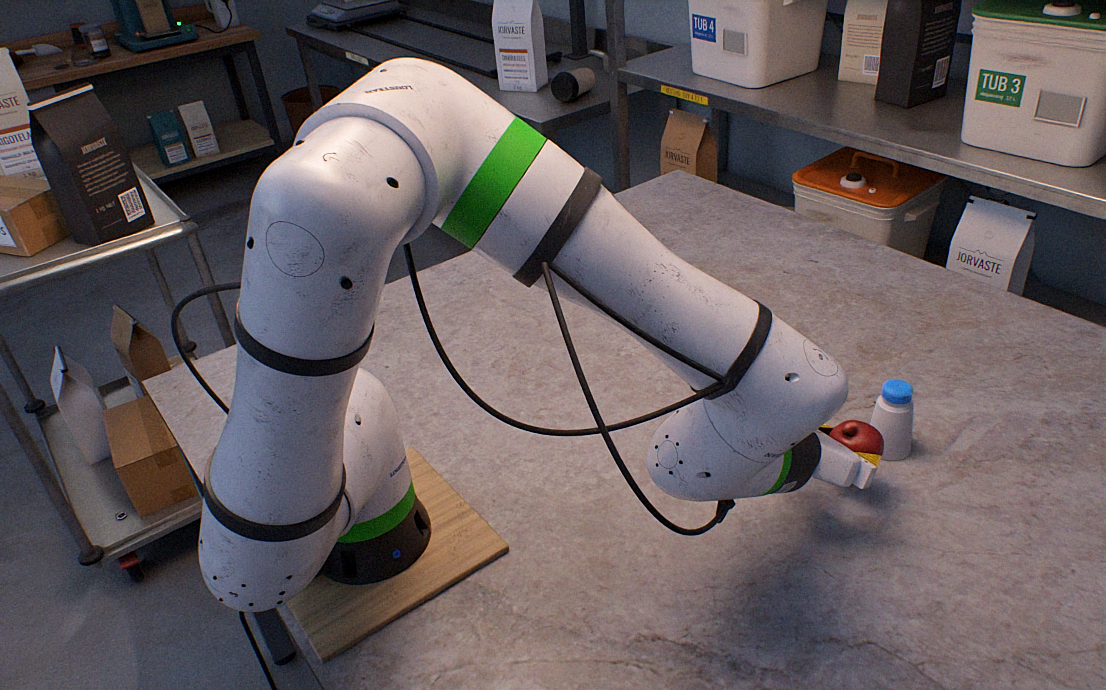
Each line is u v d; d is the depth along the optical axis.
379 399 0.977
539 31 2.654
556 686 0.913
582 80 2.582
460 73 2.961
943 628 0.936
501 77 2.724
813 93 2.004
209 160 4.147
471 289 1.660
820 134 1.850
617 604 0.998
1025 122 1.564
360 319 0.632
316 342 0.622
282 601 0.828
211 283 1.869
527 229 0.722
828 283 1.574
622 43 2.284
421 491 1.171
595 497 1.150
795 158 2.520
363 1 3.751
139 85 4.287
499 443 1.261
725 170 2.778
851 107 1.903
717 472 0.846
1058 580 0.978
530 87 2.702
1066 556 1.006
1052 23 1.445
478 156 0.706
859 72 2.025
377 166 0.597
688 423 0.855
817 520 1.084
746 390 0.776
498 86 2.795
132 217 1.794
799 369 0.776
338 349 0.637
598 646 0.951
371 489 0.945
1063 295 1.986
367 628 0.984
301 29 3.755
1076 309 1.933
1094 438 1.171
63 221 1.814
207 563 0.801
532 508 1.142
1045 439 1.177
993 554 1.017
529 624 0.984
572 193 0.726
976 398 1.263
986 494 1.099
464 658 0.952
